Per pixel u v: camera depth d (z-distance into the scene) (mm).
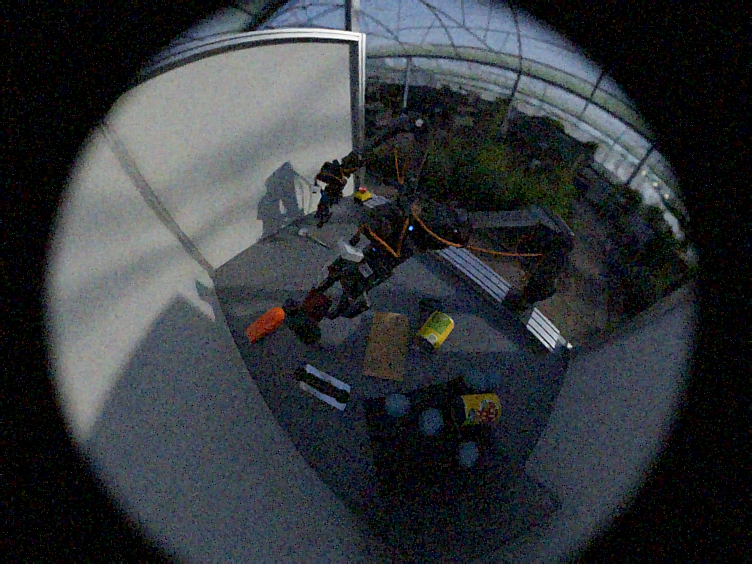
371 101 6521
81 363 63
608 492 108
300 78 393
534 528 174
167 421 142
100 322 105
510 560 141
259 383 491
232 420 275
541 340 528
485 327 597
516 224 264
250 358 527
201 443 170
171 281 339
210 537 75
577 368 455
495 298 611
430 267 721
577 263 1965
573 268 1898
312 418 454
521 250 1960
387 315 580
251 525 126
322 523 224
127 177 231
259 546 105
